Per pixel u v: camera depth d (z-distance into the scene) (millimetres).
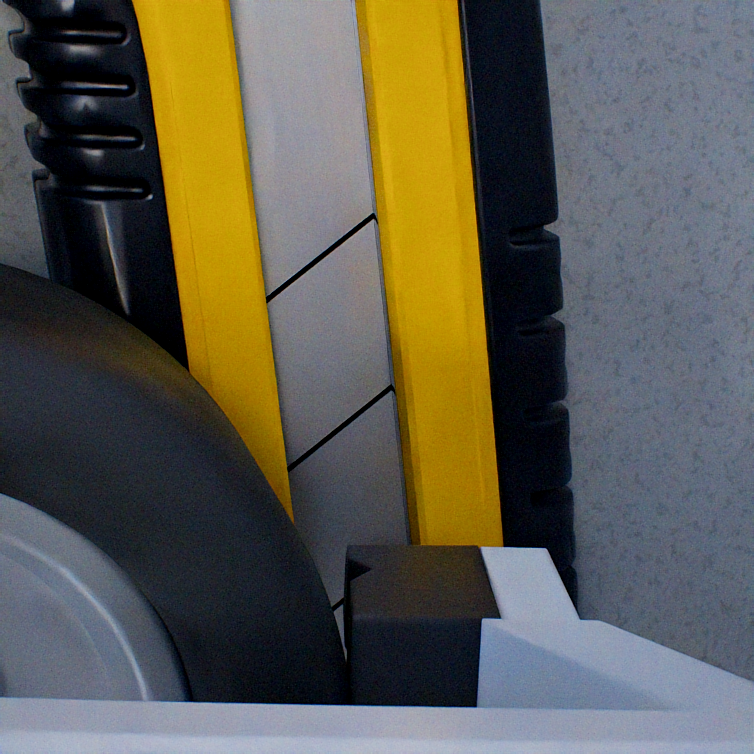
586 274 143
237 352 118
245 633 94
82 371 89
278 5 117
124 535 91
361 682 99
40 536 94
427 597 102
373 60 115
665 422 149
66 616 99
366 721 63
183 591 92
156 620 97
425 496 124
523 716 64
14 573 98
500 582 105
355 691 99
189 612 93
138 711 63
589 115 140
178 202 114
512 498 126
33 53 110
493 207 120
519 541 127
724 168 144
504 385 124
